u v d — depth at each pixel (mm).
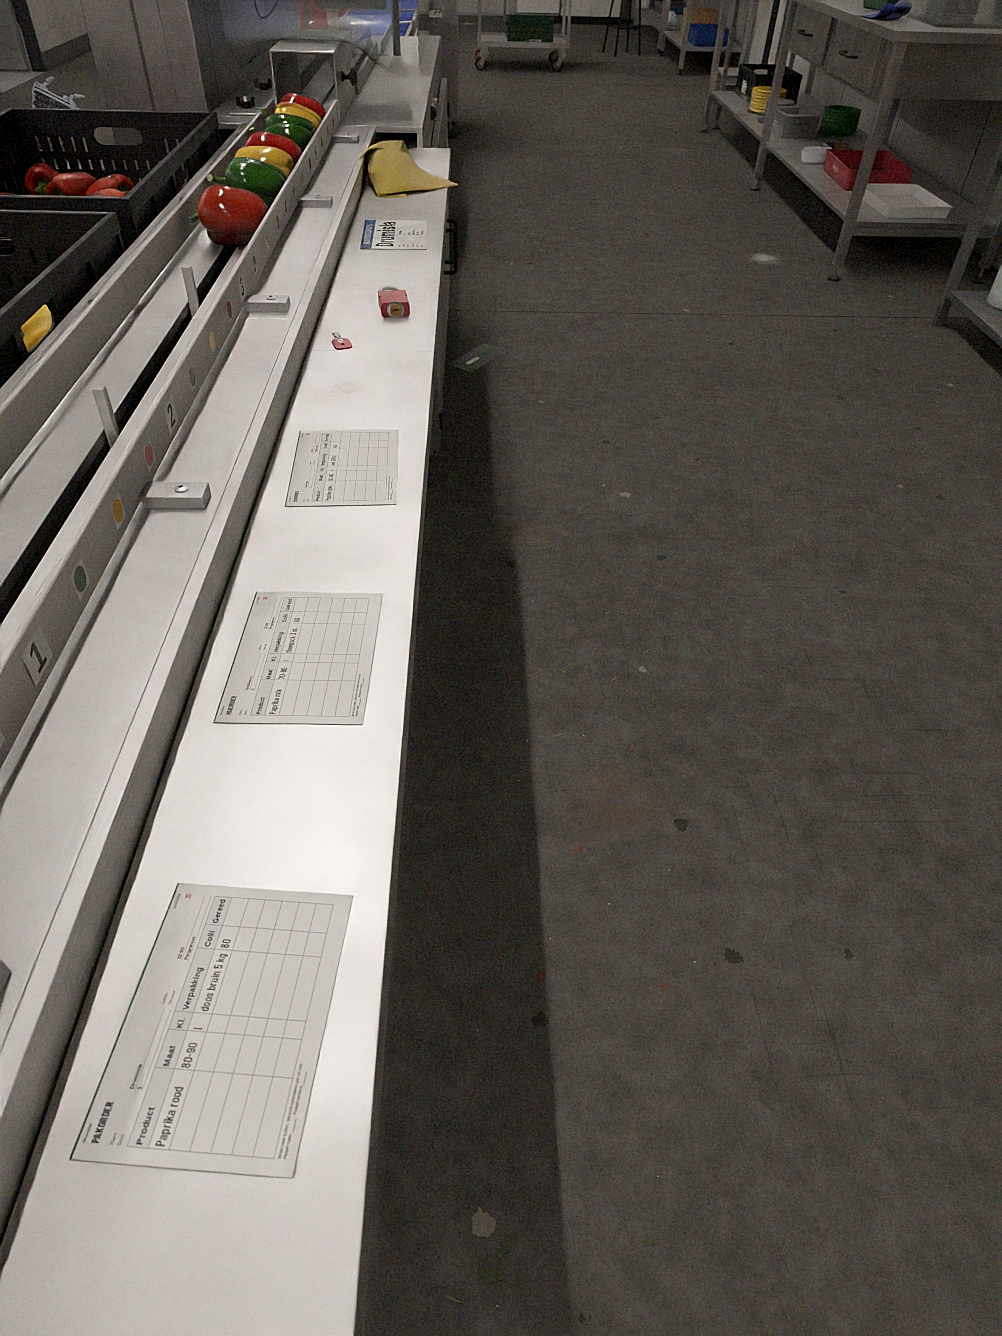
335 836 526
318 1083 419
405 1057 1270
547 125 5945
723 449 2639
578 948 1405
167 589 639
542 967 1379
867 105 5229
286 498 802
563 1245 1100
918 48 3324
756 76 5302
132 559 666
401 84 2143
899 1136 1205
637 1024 1314
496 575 2142
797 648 1964
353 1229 374
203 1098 412
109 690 560
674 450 2627
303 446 874
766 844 1564
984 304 3213
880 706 1832
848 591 2126
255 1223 375
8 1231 371
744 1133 1203
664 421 2765
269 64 2311
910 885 1507
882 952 1412
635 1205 1135
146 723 540
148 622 611
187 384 828
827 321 3422
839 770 1698
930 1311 1058
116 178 1576
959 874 1526
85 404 853
